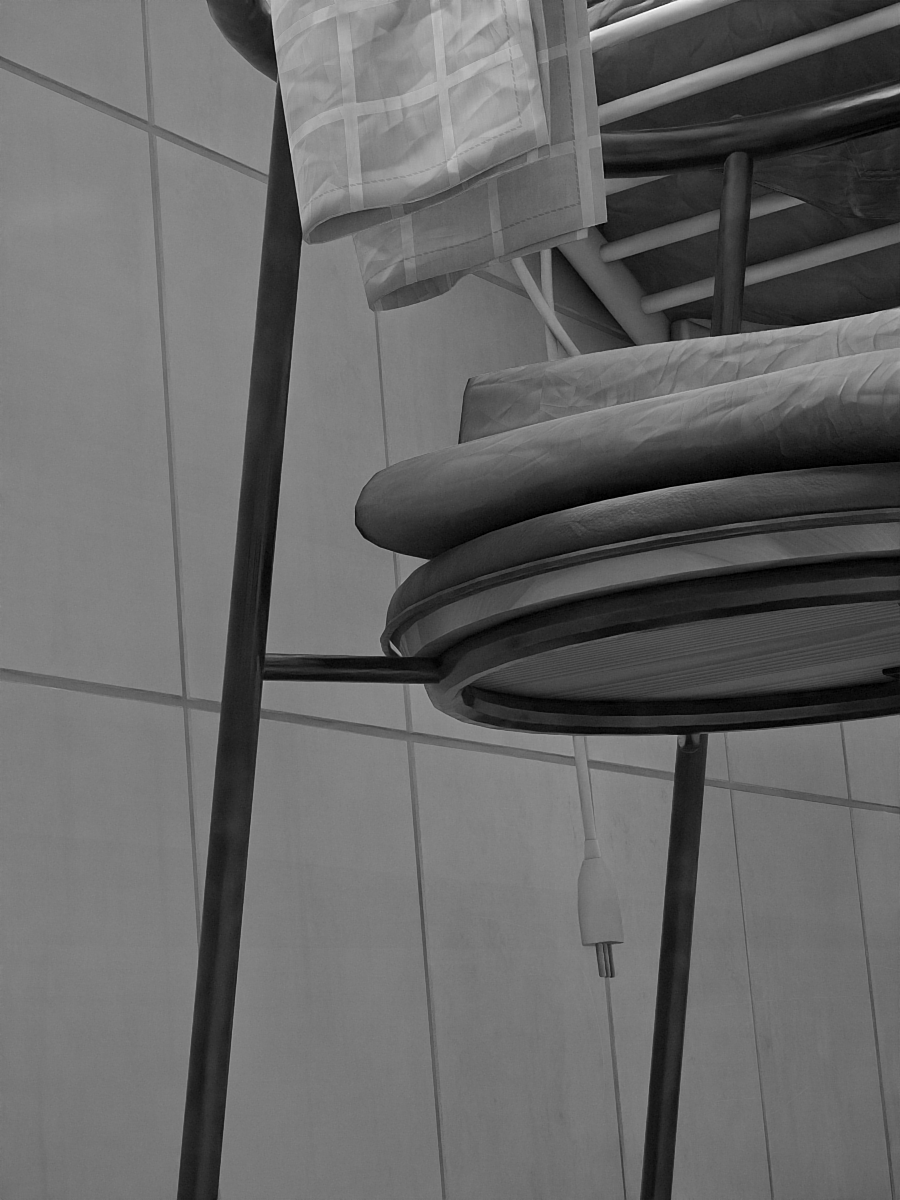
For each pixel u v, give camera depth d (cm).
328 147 106.3
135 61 135.7
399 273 109.5
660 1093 143.2
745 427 105.0
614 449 107.9
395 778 144.9
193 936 127.1
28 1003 116.3
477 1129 145.7
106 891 122.2
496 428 122.9
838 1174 184.7
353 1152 135.3
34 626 121.1
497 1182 146.5
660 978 144.2
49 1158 115.7
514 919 153.1
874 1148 190.7
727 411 105.9
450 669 114.1
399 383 152.6
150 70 136.9
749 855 181.4
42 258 126.4
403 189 105.0
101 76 133.0
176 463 132.6
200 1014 109.1
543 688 128.9
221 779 110.0
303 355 144.4
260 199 143.5
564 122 106.1
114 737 124.7
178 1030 124.9
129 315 131.5
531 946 154.2
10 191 125.2
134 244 132.9
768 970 180.8
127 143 133.9
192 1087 108.9
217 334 137.7
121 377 130.0
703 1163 167.7
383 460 149.6
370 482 115.1
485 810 152.4
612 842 164.9
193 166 138.5
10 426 122.1
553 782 159.8
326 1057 134.8
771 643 121.5
